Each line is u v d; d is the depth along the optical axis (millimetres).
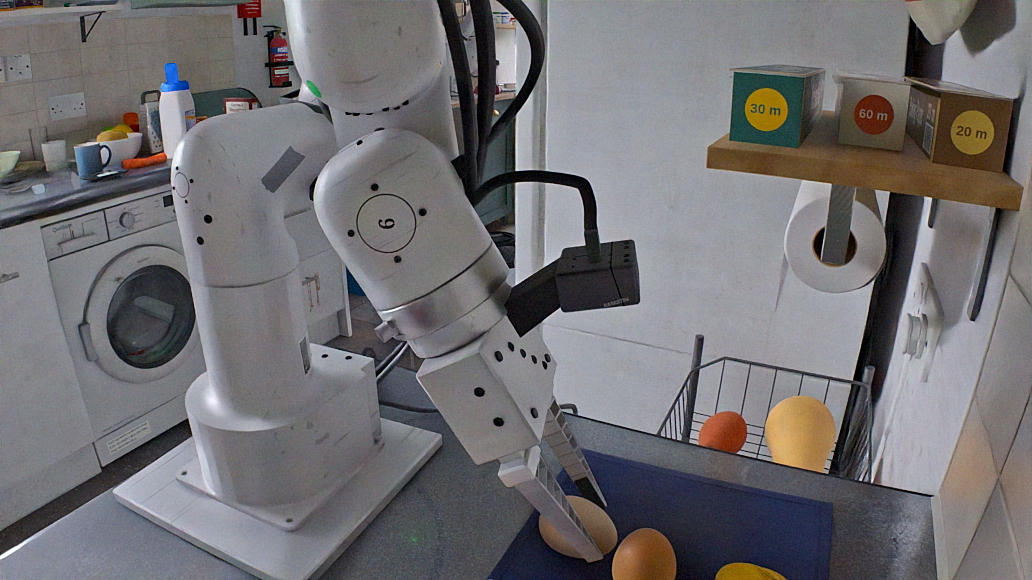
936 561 389
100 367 1776
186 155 379
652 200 1023
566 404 614
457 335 344
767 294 977
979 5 563
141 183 1761
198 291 414
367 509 454
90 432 1713
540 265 1169
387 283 333
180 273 1966
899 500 457
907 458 645
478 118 377
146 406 1942
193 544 420
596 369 1166
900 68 788
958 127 439
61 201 1535
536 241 1153
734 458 528
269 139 405
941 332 607
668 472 511
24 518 1555
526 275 1177
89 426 1708
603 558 420
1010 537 281
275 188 407
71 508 1627
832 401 972
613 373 1152
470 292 338
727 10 878
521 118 1087
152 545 414
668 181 1001
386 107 329
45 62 1918
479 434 351
